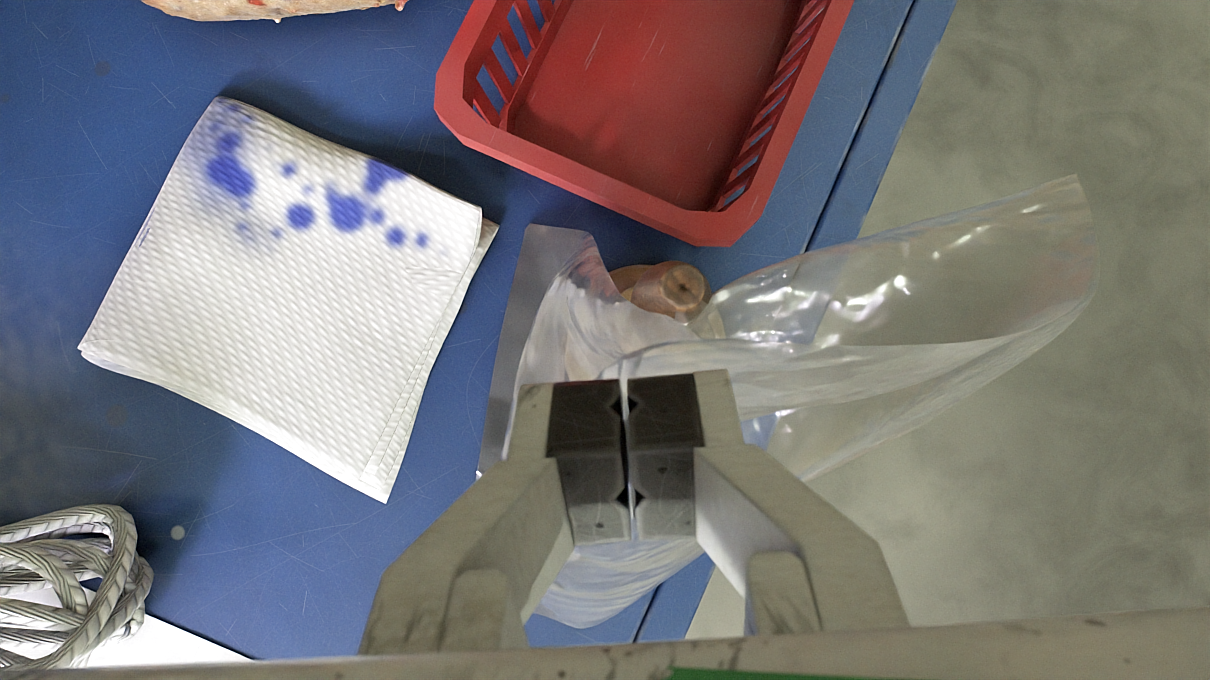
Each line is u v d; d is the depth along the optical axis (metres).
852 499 1.323
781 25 0.364
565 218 0.355
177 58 0.364
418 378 0.343
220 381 0.338
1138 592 1.307
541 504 0.085
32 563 0.272
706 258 0.354
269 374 0.340
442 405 0.344
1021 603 1.303
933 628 0.055
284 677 0.056
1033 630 0.053
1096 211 1.392
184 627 0.331
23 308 0.348
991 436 1.338
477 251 0.343
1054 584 1.307
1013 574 1.309
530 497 0.082
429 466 0.341
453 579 0.071
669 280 0.190
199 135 0.345
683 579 0.335
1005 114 1.414
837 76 0.365
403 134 0.360
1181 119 1.416
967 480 1.328
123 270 0.336
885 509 1.321
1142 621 0.053
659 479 0.088
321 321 0.343
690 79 0.360
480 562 0.076
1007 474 1.330
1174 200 1.396
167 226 0.336
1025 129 1.410
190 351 0.336
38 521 0.316
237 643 0.330
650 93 0.359
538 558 0.087
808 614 0.063
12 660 0.293
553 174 0.286
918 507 1.322
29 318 0.347
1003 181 1.397
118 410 0.342
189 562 0.334
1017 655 0.051
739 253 0.354
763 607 0.065
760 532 0.077
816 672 0.052
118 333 0.324
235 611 0.332
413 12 0.367
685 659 0.054
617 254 0.353
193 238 0.334
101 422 0.342
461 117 0.288
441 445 0.342
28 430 0.341
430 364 0.343
